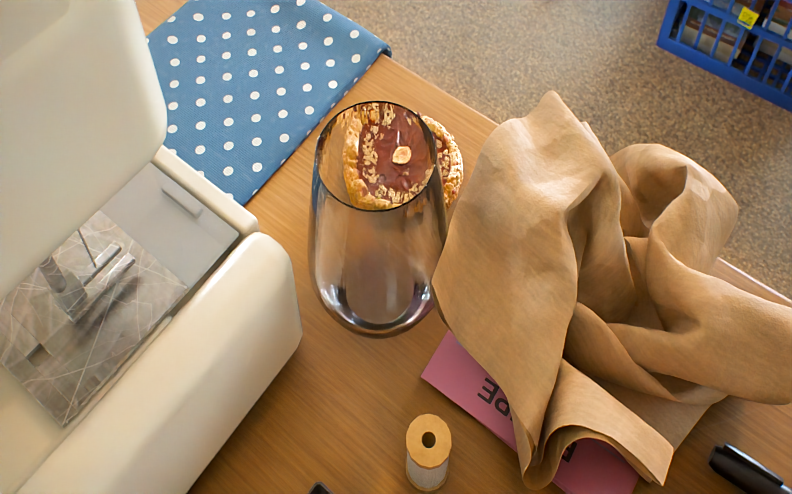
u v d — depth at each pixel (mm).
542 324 382
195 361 347
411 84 564
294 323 410
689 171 420
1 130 217
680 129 1579
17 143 223
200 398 356
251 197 507
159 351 347
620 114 1604
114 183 265
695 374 374
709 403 403
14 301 360
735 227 1442
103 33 233
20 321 354
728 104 1616
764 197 1480
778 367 363
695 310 369
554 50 1714
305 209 501
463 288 415
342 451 411
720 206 424
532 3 1803
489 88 1650
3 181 225
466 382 427
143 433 331
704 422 419
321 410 424
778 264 1396
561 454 366
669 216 409
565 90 1645
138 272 368
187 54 581
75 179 248
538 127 426
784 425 418
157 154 412
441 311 408
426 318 455
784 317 366
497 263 415
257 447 413
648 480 389
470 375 429
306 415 422
